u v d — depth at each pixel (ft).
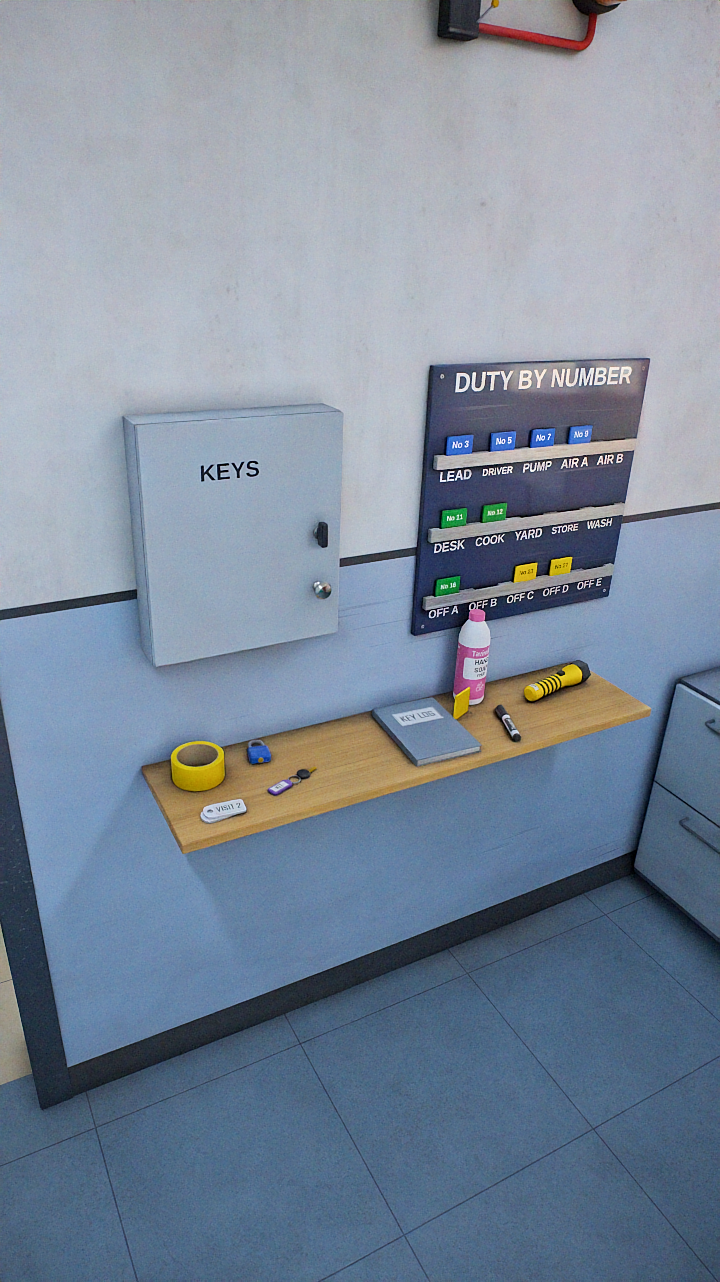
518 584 6.081
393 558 5.575
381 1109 6.197
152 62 3.790
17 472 4.247
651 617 7.102
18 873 5.180
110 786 5.259
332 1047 6.669
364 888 6.778
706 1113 6.233
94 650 4.837
